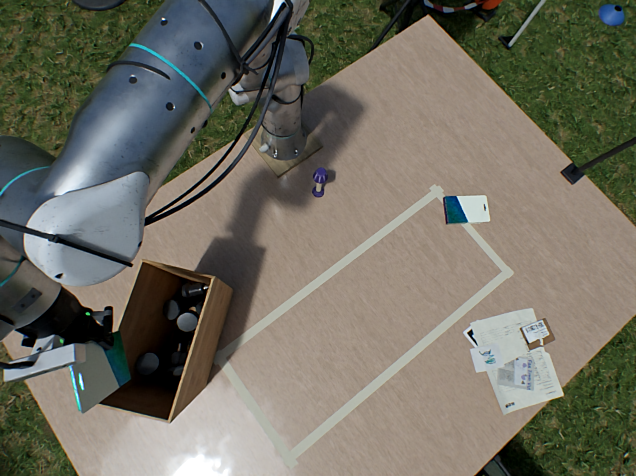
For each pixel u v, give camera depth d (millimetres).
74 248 314
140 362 859
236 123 2105
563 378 1068
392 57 1311
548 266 1149
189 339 1036
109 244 343
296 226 1141
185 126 373
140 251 1098
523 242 1164
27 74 2116
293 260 1114
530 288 1129
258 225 1136
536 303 1118
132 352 835
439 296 1109
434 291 1112
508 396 1048
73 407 987
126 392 814
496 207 1189
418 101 1272
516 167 1228
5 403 1698
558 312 1115
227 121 2105
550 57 2324
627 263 1164
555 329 1102
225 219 1135
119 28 2222
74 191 319
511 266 1143
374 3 2360
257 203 1153
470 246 1152
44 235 293
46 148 2012
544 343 1084
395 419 1019
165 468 963
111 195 328
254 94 815
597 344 1097
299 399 1020
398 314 1090
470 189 1200
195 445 979
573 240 1174
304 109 1242
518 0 2424
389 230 1152
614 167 2153
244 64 388
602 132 2208
